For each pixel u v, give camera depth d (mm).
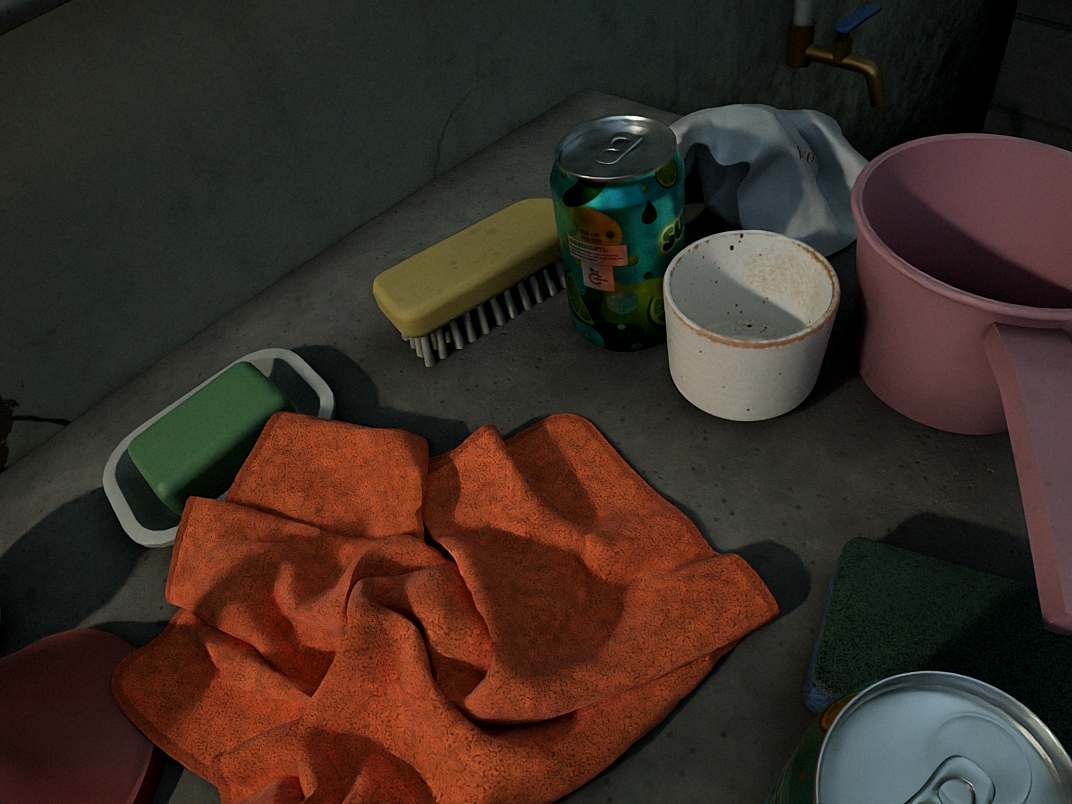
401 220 520
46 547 370
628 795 249
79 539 370
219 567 313
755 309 372
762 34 782
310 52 436
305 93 448
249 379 380
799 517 311
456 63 519
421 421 385
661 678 264
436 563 302
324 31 435
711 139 389
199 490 354
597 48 613
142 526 346
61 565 360
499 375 399
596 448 352
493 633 252
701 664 267
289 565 309
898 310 291
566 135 341
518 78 568
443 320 393
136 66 368
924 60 1173
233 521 335
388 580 294
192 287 459
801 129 428
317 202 496
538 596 283
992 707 151
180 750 278
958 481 308
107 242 405
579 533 314
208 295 471
